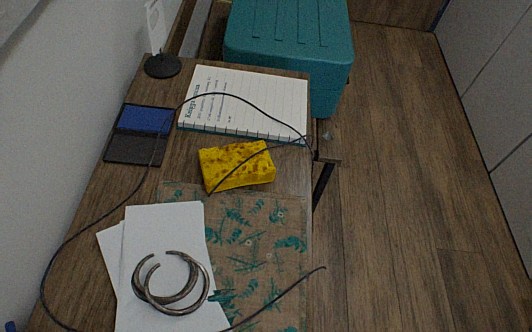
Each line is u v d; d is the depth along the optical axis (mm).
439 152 1738
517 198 1485
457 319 1269
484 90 1777
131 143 545
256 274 448
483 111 1767
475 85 1855
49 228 436
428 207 1540
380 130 1781
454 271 1377
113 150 533
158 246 446
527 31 1535
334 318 1226
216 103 597
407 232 1456
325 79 917
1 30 296
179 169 529
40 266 426
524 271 1410
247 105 602
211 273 440
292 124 588
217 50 1183
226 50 882
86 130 504
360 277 1322
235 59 886
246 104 603
